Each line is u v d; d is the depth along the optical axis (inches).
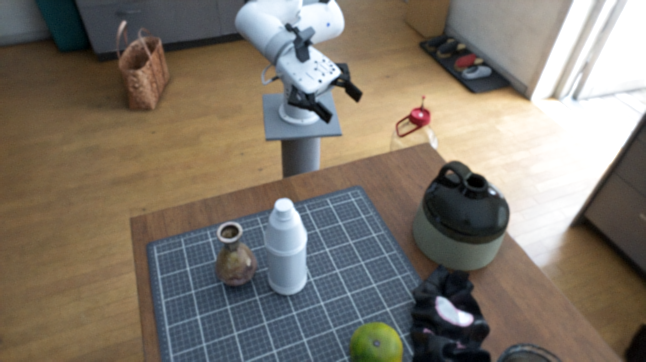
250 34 35.14
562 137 109.80
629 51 115.04
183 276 30.31
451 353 25.49
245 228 33.51
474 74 126.50
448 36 147.56
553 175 99.61
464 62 129.08
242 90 120.42
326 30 43.45
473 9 133.80
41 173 94.96
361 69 130.41
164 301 28.90
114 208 88.47
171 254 31.59
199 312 28.42
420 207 32.06
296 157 52.73
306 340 27.29
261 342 27.11
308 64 34.11
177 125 108.43
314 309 28.82
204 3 126.13
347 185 37.32
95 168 96.60
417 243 32.82
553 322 28.80
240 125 109.22
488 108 117.90
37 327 70.07
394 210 35.44
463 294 27.88
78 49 132.93
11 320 70.78
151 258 31.29
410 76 128.41
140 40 104.54
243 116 111.93
